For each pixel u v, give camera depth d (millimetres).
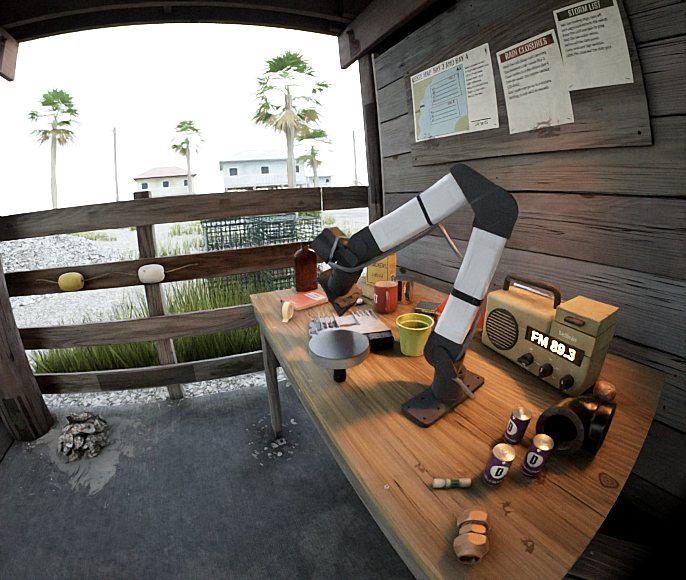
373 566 550
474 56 773
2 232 1078
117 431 1173
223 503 837
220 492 891
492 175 823
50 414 1131
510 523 191
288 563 589
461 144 917
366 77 1434
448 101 934
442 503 254
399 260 1373
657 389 259
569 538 133
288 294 1167
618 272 450
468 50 789
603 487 169
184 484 913
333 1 1335
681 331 276
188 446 1142
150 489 858
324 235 603
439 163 1052
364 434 411
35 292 1174
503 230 348
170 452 1089
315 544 660
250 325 1597
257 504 840
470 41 769
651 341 348
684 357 257
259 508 821
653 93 300
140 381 1413
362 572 534
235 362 1592
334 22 1485
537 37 542
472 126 854
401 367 597
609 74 387
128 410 1358
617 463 188
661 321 329
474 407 422
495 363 539
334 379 564
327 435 481
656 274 352
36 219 1147
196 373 1521
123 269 1337
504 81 693
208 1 1131
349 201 1712
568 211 583
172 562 553
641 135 351
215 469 1014
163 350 1474
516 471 263
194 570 537
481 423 379
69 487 755
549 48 520
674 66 230
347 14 1335
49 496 673
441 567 168
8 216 1084
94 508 695
